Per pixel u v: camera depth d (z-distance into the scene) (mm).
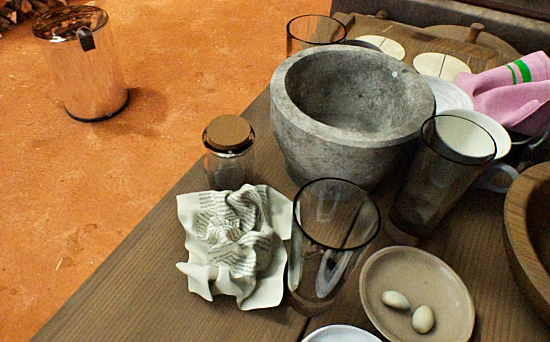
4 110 1488
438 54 631
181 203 406
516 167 448
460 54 635
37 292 978
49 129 1413
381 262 362
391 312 334
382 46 647
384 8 1296
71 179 1245
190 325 334
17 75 1655
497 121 451
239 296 348
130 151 1337
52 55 1236
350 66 441
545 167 368
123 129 1416
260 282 354
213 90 1587
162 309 343
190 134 1400
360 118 466
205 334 329
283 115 358
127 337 326
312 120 346
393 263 364
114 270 369
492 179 454
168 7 2121
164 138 1384
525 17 1142
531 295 297
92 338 325
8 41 1857
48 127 1421
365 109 459
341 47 435
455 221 412
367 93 452
